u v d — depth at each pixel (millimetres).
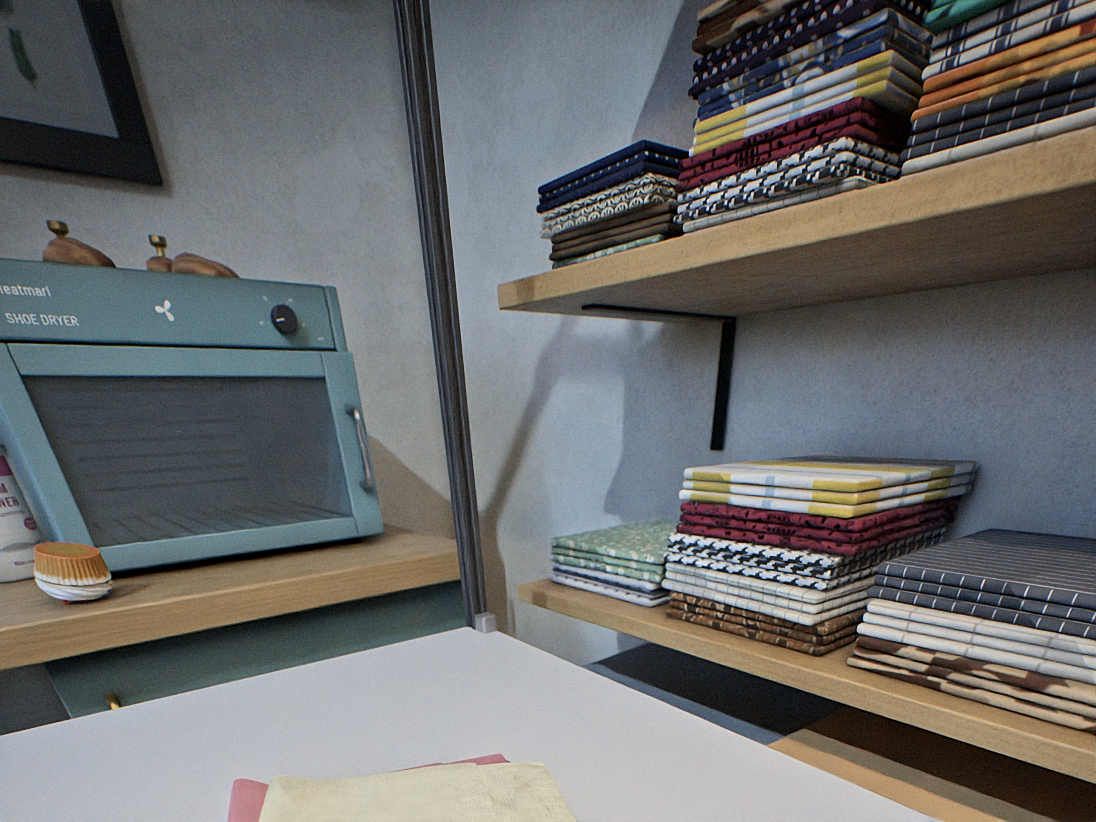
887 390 691
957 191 360
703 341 832
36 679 1065
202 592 685
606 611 730
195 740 470
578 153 866
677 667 943
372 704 520
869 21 404
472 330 1171
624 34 759
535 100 886
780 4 431
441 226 502
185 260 753
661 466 961
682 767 418
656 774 411
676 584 673
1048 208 361
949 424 659
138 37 849
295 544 846
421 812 355
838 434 747
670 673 922
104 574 653
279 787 366
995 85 374
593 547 759
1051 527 627
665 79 743
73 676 668
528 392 1120
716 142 495
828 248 442
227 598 697
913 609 500
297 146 999
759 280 552
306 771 425
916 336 652
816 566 544
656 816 369
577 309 689
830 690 546
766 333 766
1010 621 458
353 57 996
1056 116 357
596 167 574
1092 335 554
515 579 1372
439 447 1353
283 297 736
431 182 482
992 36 369
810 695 842
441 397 570
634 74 768
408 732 473
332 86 995
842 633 586
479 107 964
